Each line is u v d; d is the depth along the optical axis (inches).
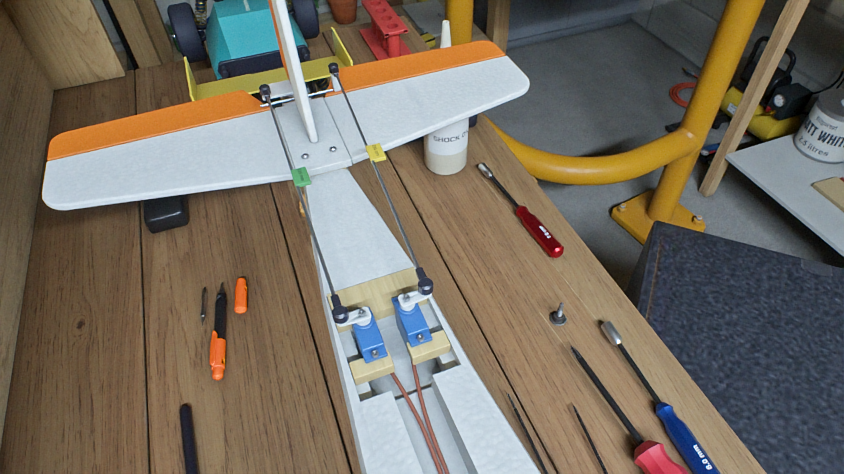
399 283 12.39
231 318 22.59
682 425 18.40
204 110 17.45
